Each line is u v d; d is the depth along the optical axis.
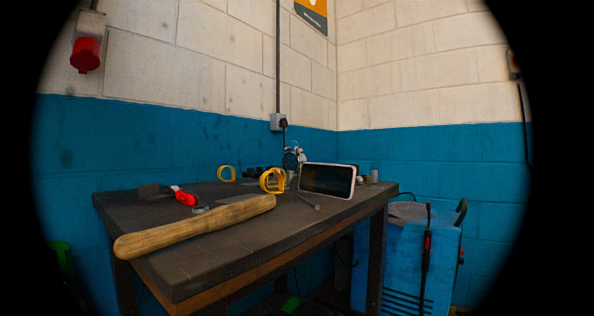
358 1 1.581
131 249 0.203
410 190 1.377
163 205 0.453
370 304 0.760
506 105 1.021
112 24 0.607
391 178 1.458
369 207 0.539
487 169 1.095
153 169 0.724
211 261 0.221
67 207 0.531
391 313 0.929
